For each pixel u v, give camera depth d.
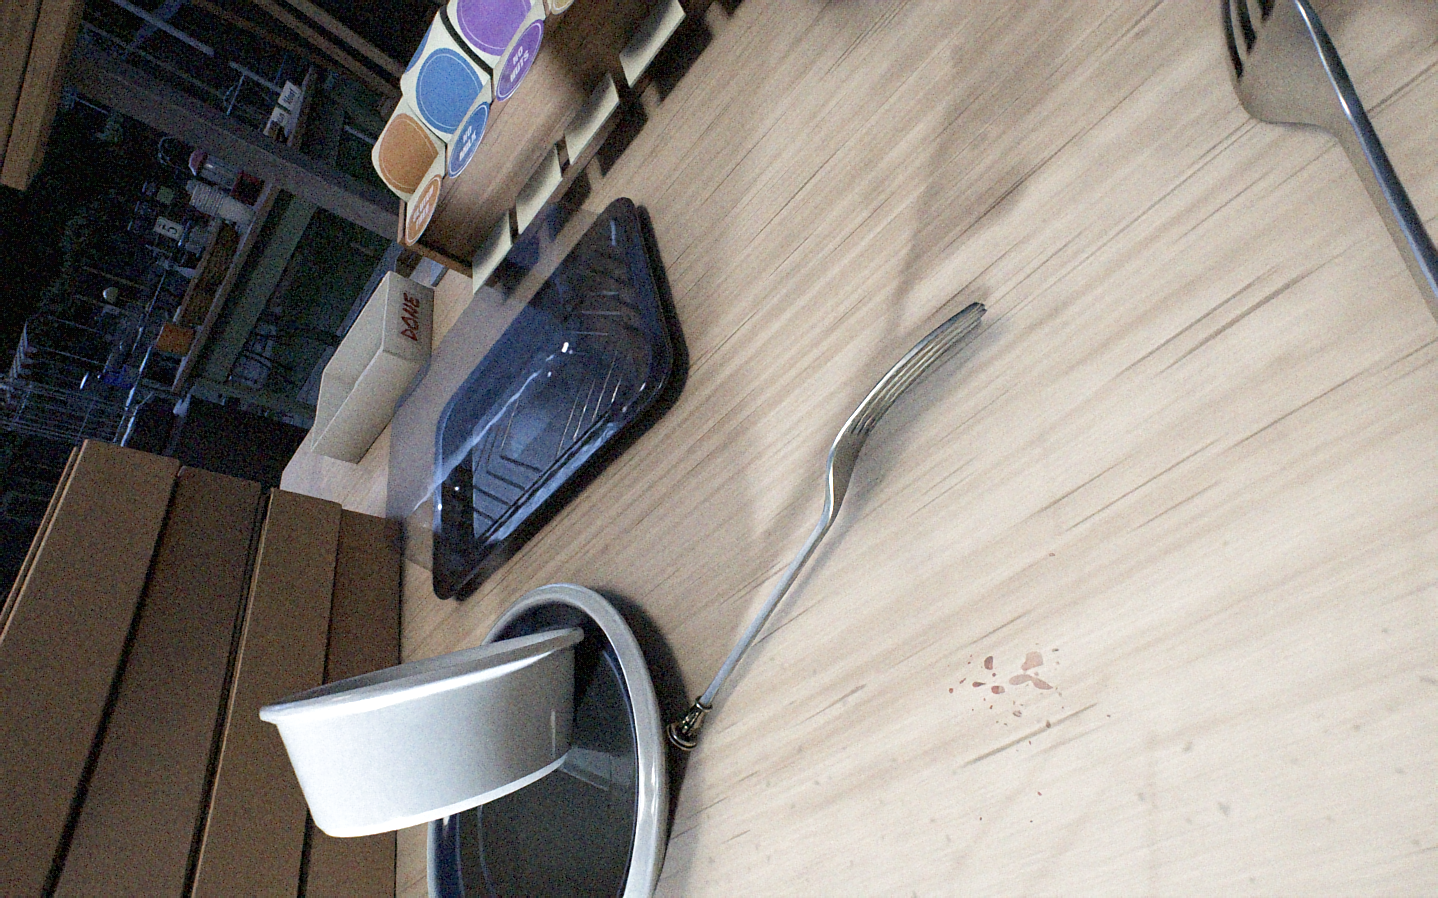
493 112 0.425
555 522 0.360
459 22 0.432
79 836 0.303
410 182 0.487
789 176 0.305
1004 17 0.244
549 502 0.349
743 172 0.331
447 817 0.321
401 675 0.299
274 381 6.267
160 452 3.180
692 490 0.289
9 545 13.513
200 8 10.984
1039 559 0.182
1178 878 0.143
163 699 0.350
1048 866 0.160
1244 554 0.151
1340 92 0.151
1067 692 0.168
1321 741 0.134
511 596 0.370
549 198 0.477
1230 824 0.140
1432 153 0.149
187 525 0.409
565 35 0.407
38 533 0.356
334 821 0.218
